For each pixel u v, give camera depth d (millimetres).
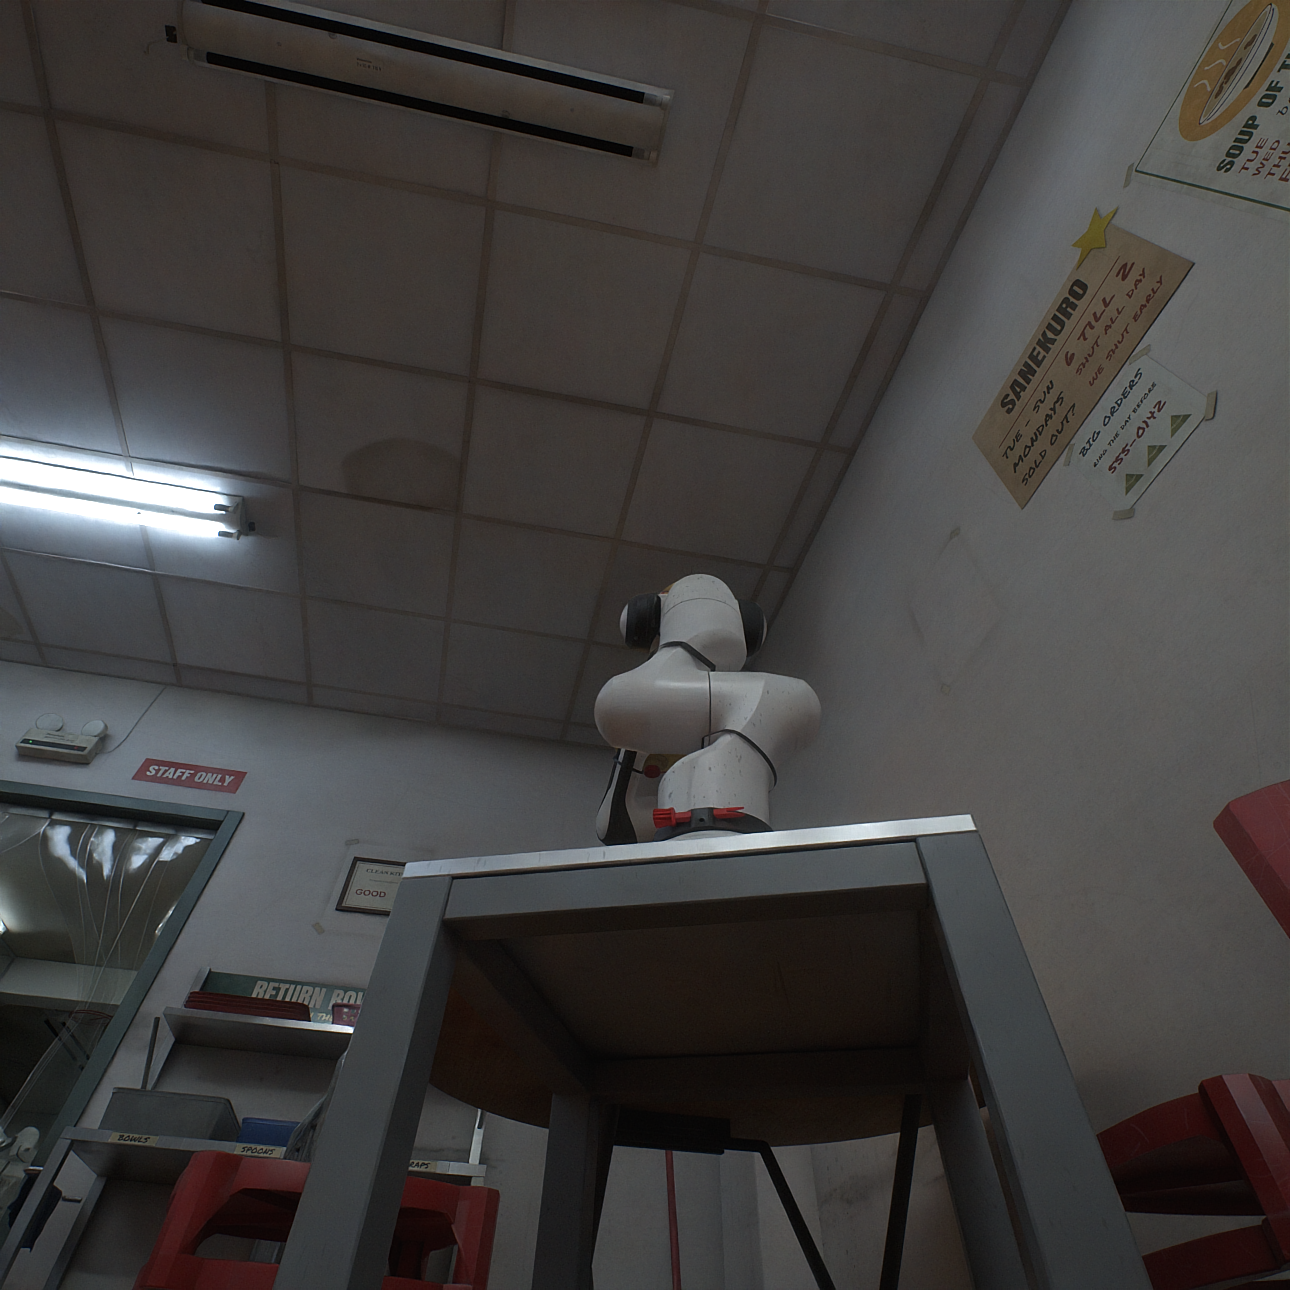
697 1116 1458
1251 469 1137
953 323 2229
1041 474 1650
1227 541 1153
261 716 3742
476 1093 1412
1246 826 295
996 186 2138
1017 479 1736
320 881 3129
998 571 1741
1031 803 1464
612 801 1303
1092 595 1419
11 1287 2023
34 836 4775
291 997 2735
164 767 3410
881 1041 751
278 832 3267
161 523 3041
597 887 533
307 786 3477
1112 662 1334
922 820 520
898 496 2361
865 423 2729
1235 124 1303
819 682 2687
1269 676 1041
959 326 2187
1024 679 1566
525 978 670
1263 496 1108
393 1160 432
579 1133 750
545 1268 669
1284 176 1181
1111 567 1386
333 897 3085
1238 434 1173
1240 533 1133
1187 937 1078
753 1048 774
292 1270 385
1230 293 1244
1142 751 1228
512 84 2055
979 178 2204
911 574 2166
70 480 2927
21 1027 7020
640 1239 2386
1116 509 1401
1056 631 1499
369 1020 485
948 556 1980
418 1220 839
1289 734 996
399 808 3478
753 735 844
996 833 1549
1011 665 1619
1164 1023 1084
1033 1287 1205
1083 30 1851
